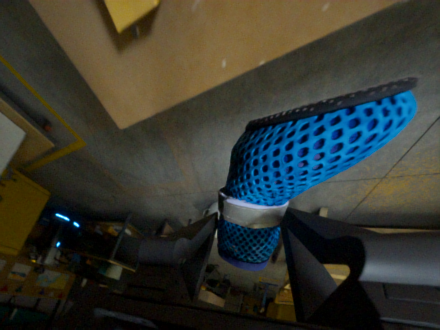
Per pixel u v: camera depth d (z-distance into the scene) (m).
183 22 0.124
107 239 3.406
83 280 3.107
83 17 0.139
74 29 0.148
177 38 0.133
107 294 0.066
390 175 0.818
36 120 1.219
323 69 0.565
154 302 0.056
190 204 1.655
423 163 0.729
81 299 0.064
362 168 0.827
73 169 1.722
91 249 2.512
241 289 6.239
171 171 1.285
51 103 1.038
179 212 1.892
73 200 2.640
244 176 0.065
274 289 4.325
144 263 0.068
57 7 0.138
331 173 0.053
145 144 1.113
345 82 0.577
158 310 0.051
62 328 0.055
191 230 0.087
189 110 0.824
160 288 0.056
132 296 0.058
